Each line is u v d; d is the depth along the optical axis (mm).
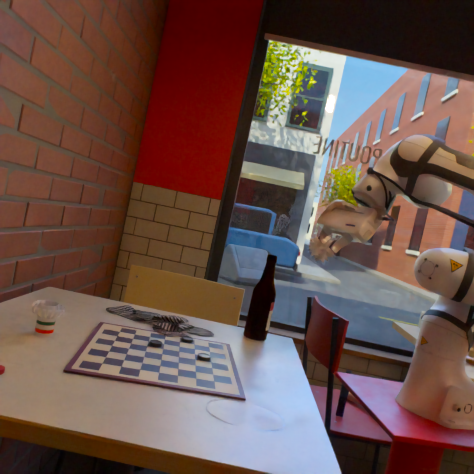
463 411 1004
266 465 559
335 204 1084
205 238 1954
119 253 1966
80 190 1402
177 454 545
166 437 575
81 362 748
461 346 998
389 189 988
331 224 1032
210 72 1918
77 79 1223
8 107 938
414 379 1034
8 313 936
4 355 721
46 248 1260
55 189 1231
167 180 1945
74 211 1393
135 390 694
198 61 1917
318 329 1496
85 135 1353
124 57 1536
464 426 978
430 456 1008
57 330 895
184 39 1914
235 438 610
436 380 999
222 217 2037
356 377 1187
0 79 885
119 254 1966
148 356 844
